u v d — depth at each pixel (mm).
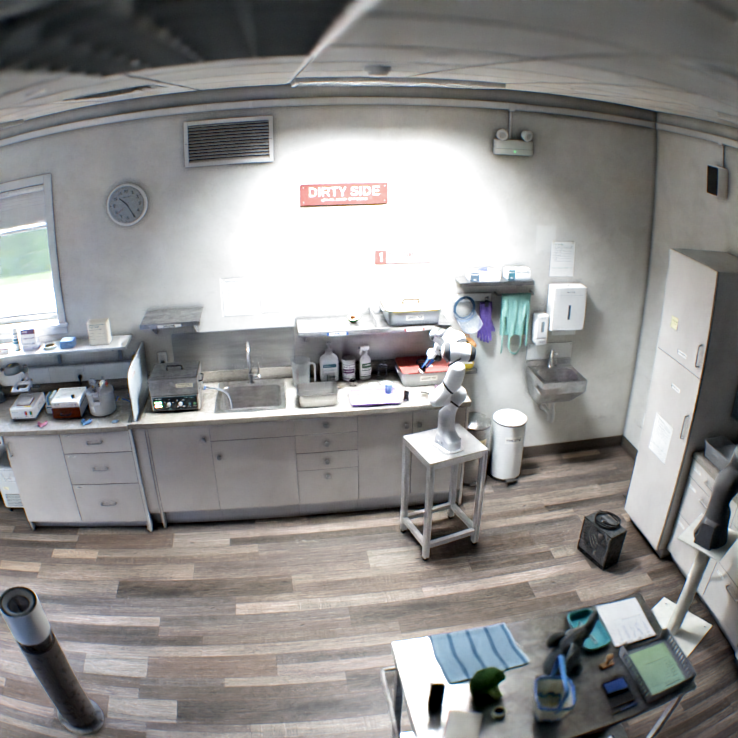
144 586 3946
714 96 1559
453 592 3971
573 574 4062
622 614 2503
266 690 3198
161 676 3220
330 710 3079
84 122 3826
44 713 2719
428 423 4540
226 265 4456
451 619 3740
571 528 4542
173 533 4506
